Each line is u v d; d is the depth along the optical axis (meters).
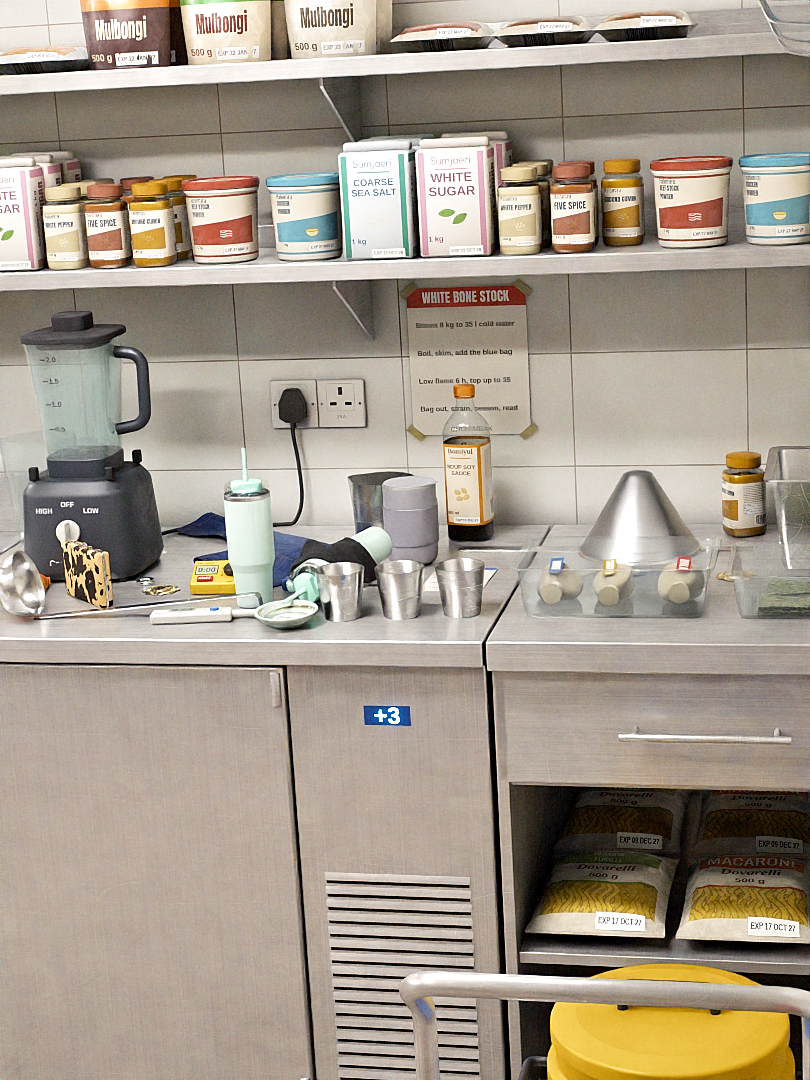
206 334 3.619
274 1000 3.120
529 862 3.144
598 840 3.339
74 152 3.585
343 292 3.338
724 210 3.153
